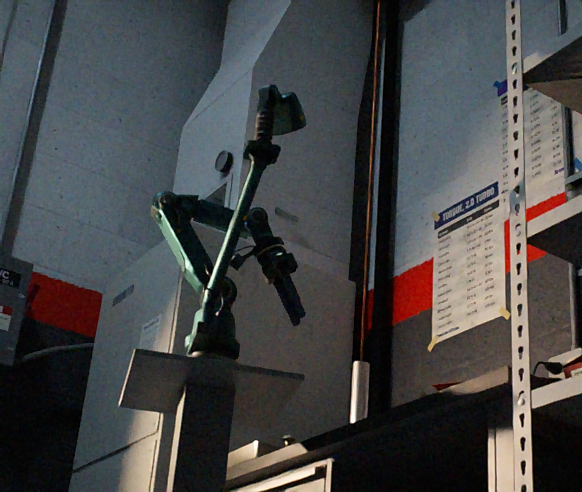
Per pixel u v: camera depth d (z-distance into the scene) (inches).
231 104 139.61
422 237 130.70
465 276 121.15
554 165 114.26
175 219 90.32
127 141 155.53
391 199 139.29
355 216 145.53
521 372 70.39
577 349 100.14
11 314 131.40
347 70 147.43
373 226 140.89
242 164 131.10
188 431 82.05
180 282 118.18
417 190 134.86
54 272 141.71
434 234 128.73
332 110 143.10
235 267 89.10
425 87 140.95
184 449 81.38
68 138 150.08
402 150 140.81
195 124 148.14
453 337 119.55
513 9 82.82
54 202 145.33
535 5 126.31
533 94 121.16
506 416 73.21
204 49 169.97
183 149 148.97
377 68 153.36
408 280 130.32
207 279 88.88
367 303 136.30
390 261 134.92
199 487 80.39
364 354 133.24
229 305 88.49
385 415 82.04
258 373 80.64
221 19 174.27
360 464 88.96
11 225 140.57
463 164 128.34
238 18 160.24
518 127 77.64
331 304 129.02
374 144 147.34
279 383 82.18
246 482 99.50
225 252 81.60
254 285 123.52
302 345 124.42
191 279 89.63
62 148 148.97
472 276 120.08
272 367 120.96
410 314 127.75
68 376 137.74
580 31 75.34
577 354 99.94
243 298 122.01
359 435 84.49
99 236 147.43
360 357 127.06
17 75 148.98
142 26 164.50
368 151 148.11
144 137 157.48
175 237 89.73
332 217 136.43
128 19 163.44
